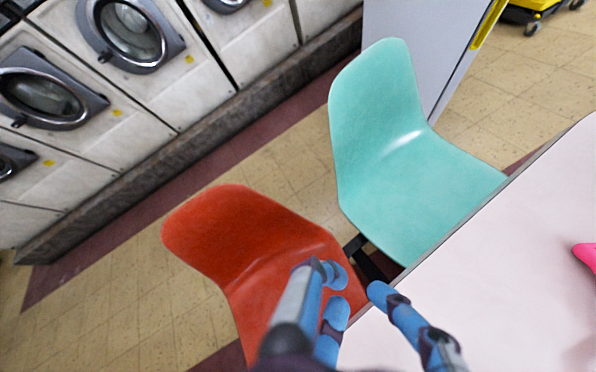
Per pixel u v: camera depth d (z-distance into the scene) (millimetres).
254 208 433
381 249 536
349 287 526
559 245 232
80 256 1699
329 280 114
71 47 930
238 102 1469
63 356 1303
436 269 262
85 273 1582
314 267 96
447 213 526
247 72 1429
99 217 1649
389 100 494
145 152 1519
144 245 1490
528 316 217
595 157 256
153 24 994
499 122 1000
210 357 989
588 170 252
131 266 1443
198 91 1364
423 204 566
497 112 1025
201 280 1195
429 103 891
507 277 236
